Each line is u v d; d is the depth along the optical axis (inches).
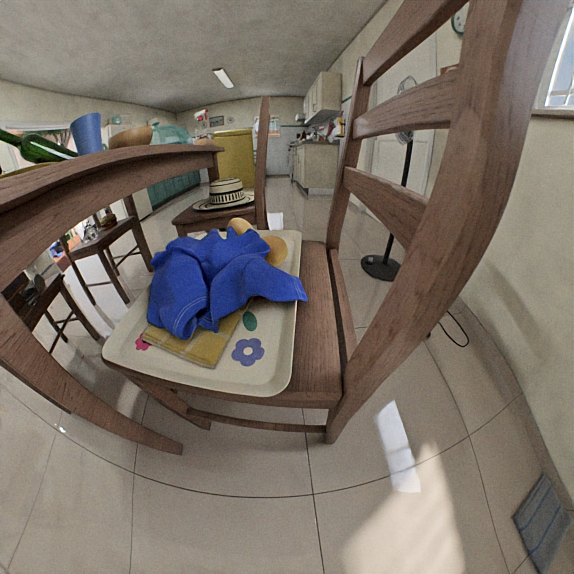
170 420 20.14
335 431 13.15
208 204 34.45
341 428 12.30
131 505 8.97
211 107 143.82
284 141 184.73
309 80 102.60
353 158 12.75
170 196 140.57
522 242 17.25
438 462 14.84
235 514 12.13
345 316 11.50
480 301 29.32
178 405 14.55
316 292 12.93
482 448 13.79
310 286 13.43
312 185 114.84
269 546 9.12
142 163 13.68
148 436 12.40
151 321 9.88
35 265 33.54
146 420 19.36
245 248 13.03
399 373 25.93
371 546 8.15
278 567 6.76
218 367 8.52
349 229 69.04
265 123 20.67
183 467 15.65
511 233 19.43
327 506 13.26
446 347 28.63
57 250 81.91
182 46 29.90
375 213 7.45
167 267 10.06
